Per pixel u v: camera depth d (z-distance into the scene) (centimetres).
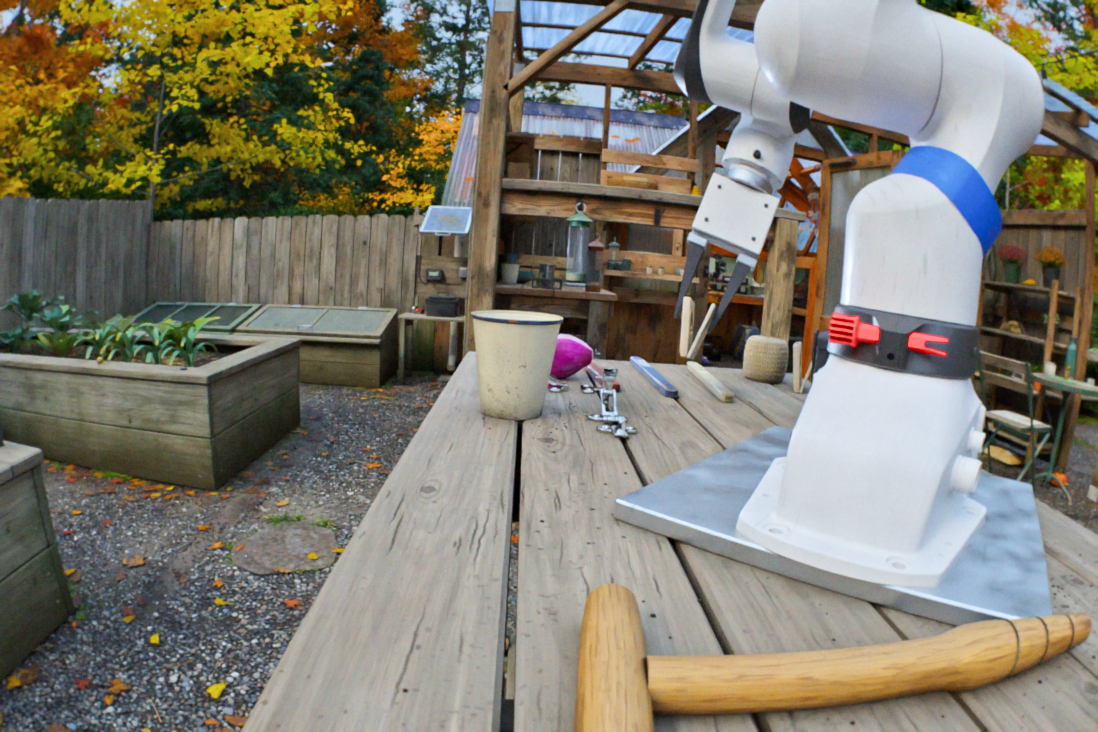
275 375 290.2
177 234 480.8
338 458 284.7
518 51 339.6
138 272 471.2
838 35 31.0
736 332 730.0
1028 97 29.0
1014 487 42.1
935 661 18.8
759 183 71.2
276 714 18.2
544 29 323.2
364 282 496.9
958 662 18.6
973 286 33.0
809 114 63.3
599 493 44.3
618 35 322.3
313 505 226.0
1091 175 245.2
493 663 23.6
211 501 214.9
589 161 387.6
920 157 34.1
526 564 32.8
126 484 212.7
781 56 34.1
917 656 19.1
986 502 38.8
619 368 99.1
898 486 29.2
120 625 124.2
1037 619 19.3
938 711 18.4
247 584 161.2
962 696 19.3
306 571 176.1
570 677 23.0
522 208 209.0
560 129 559.5
